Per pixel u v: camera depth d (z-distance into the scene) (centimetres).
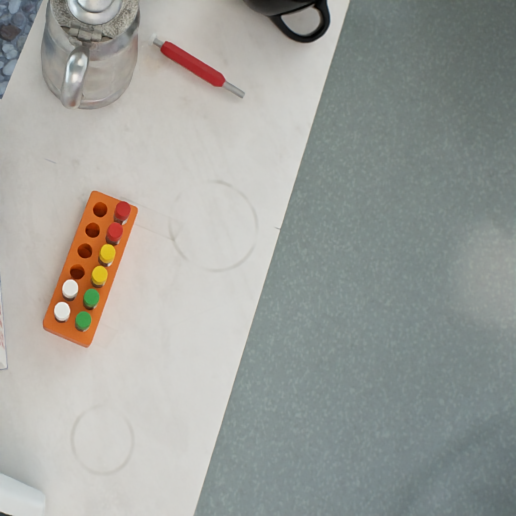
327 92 163.9
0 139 66.9
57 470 59.7
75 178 65.9
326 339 150.4
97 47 58.2
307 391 147.9
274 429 146.2
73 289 58.1
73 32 56.6
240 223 64.5
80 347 62.1
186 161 66.0
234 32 69.1
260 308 152.3
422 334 150.2
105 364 61.7
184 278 63.4
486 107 162.2
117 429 60.4
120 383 61.3
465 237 155.0
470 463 143.8
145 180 65.7
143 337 62.2
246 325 62.3
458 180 158.2
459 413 146.2
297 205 157.6
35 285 63.5
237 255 63.8
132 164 66.1
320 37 67.2
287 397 147.7
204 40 69.0
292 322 151.4
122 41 58.6
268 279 153.7
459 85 163.6
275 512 142.4
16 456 60.0
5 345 60.6
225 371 61.4
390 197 157.6
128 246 64.2
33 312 62.9
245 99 67.4
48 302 63.1
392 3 169.0
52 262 64.0
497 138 160.3
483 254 154.1
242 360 149.7
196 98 67.5
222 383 61.1
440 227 155.7
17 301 63.2
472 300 151.7
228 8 69.7
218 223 64.5
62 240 64.5
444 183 158.1
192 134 66.7
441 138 160.6
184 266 63.7
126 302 63.0
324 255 154.7
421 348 149.5
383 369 148.7
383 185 158.3
